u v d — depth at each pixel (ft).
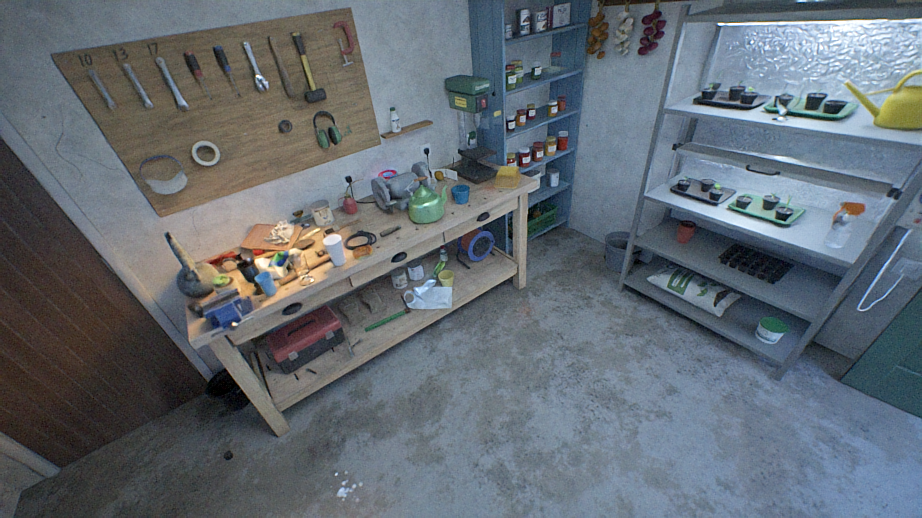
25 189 4.890
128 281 5.987
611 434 6.020
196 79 5.334
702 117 5.674
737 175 6.774
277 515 5.669
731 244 7.167
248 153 6.136
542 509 5.294
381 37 6.570
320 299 5.931
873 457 5.300
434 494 5.630
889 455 5.295
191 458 6.601
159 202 5.736
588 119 8.984
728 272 6.560
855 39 4.957
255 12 5.423
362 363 7.194
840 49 5.104
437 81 7.566
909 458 5.235
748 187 6.708
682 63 6.827
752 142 6.378
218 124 5.723
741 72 6.105
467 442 6.210
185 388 7.419
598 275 9.167
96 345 6.187
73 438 6.625
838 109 4.759
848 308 6.293
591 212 10.124
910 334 5.263
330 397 7.271
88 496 6.278
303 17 5.735
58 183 5.009
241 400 7.190
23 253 5.157
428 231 6.355
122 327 6.280
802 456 5.422
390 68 6.905
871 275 5.873
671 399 6.368
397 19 6.590
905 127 4.344
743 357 6.844
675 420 6.072
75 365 6.132
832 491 5.039
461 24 7.315
